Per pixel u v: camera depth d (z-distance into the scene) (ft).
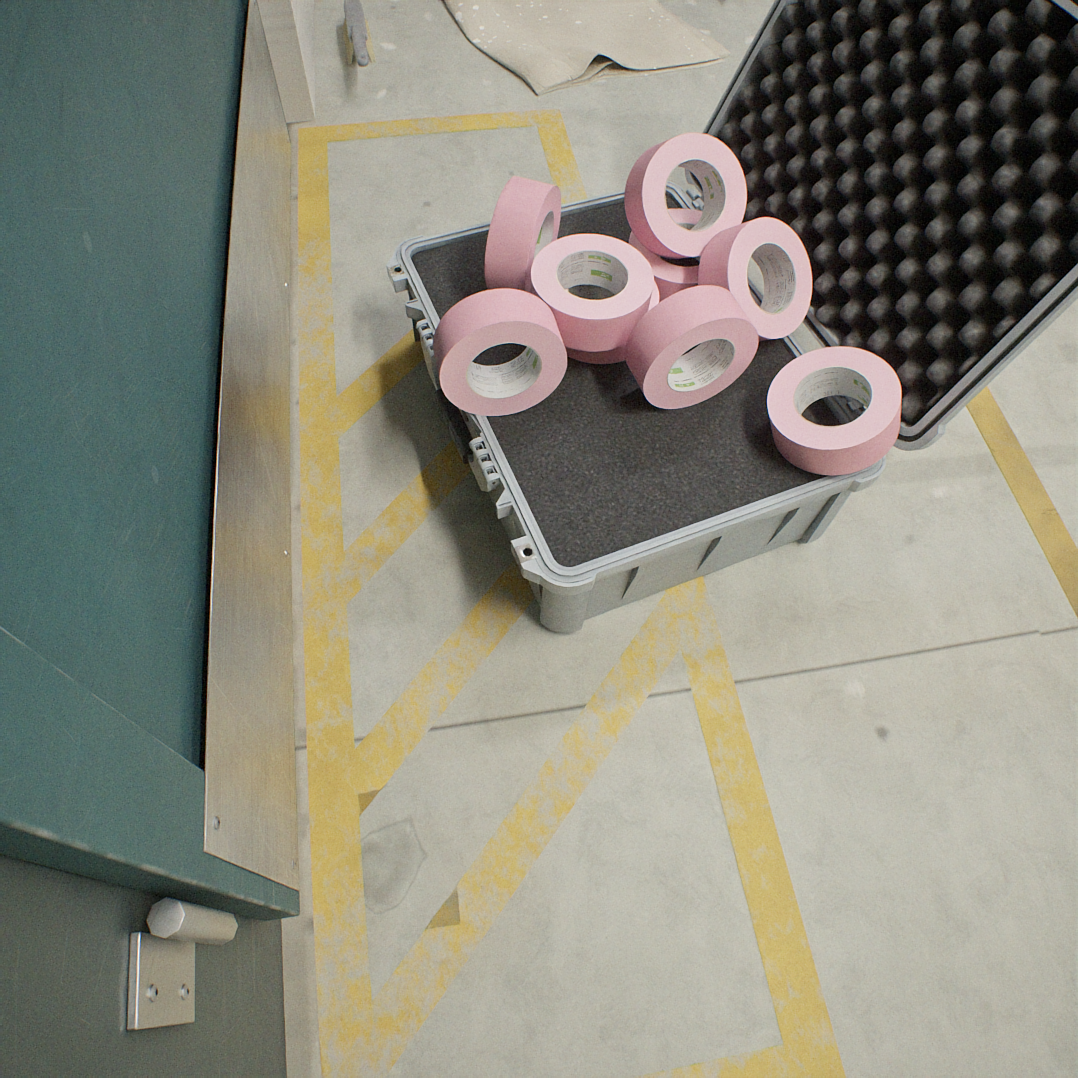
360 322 3.686
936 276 2.527
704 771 2.702
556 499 2.637
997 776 2.720
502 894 2.483
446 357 2.500
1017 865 2.569
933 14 2.389
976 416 3.538
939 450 3.433
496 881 2.502
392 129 4.451
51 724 1.021
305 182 4.189
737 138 3.205
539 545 2.511
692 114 4.634
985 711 2.839
